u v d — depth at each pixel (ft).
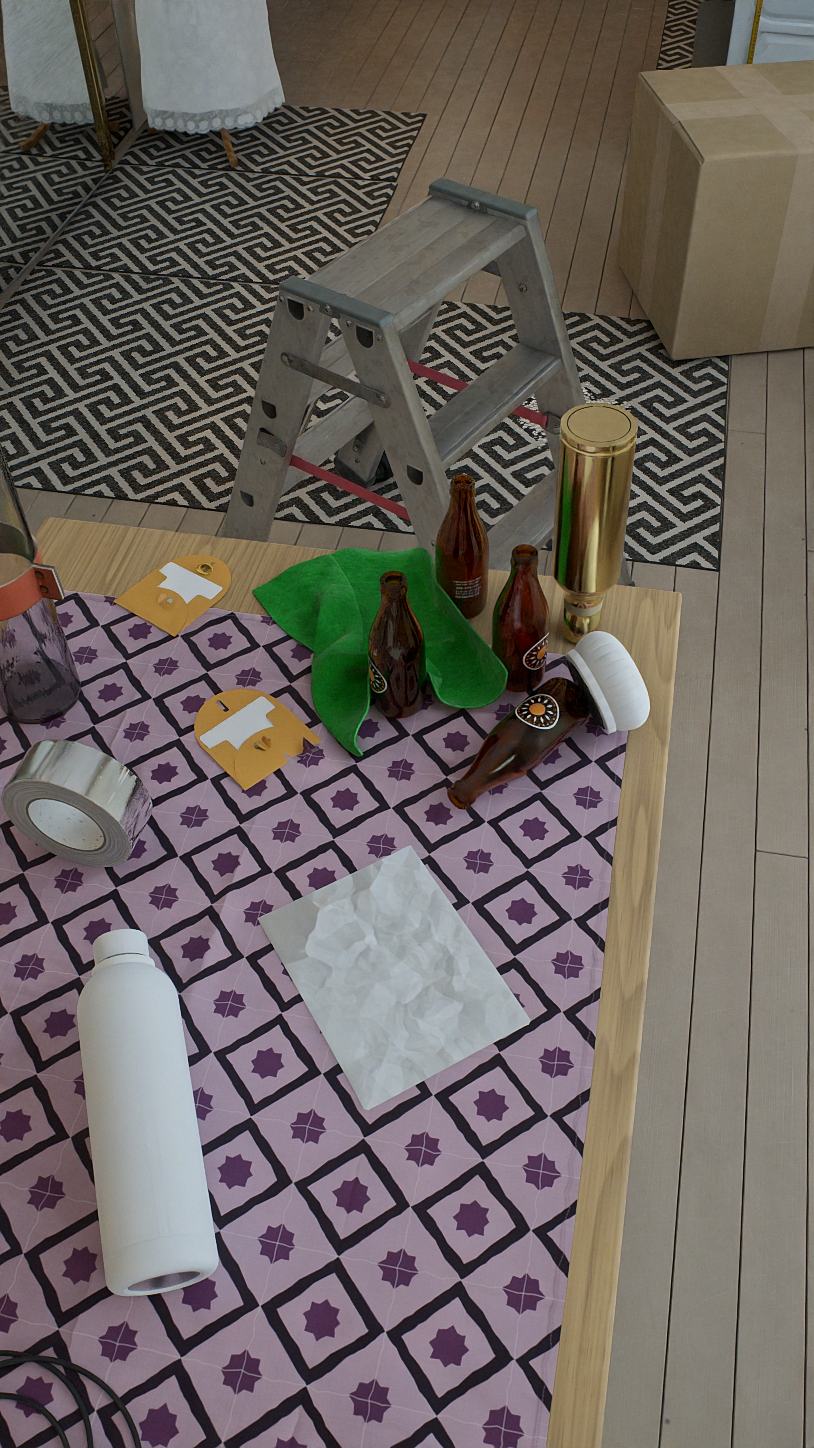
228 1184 3.241
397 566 4.802
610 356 10.083
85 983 3.646
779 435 9.360
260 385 6.776
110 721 4.323
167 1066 3.152
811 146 8.806
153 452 9.395
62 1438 2.833
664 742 4.196
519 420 9.534
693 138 8.919
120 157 12.825
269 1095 3.402
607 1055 3.456
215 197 12.115
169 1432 2.852
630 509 8.801
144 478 9.187
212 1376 2.931
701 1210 5.584
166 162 12.669
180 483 9.136
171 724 4.306
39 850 3.967
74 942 3.739
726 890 6.710
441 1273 3.077
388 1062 3.453
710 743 7.391
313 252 11.334
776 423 9.461
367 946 3.700
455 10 15.346
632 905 3.776
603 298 10.707
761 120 9.115
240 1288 3.065
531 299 6.879
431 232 6.553
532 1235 3.133
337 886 3.843
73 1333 2.996
